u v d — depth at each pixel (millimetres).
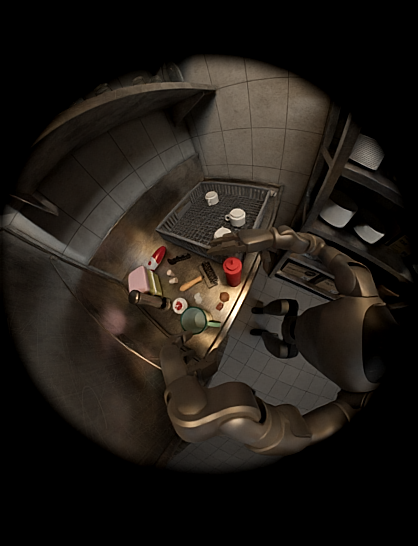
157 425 76
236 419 54
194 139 585
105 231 464
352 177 163
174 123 428
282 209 779
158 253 568
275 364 824
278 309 517
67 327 126
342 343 116
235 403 67
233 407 63
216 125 444
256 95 215
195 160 715
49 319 101
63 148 116
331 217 372
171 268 562
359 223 298
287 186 595
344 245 367
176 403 73
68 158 181
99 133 204
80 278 306
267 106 245
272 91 170
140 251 690
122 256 589
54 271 203
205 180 887
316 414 63
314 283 846
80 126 97
